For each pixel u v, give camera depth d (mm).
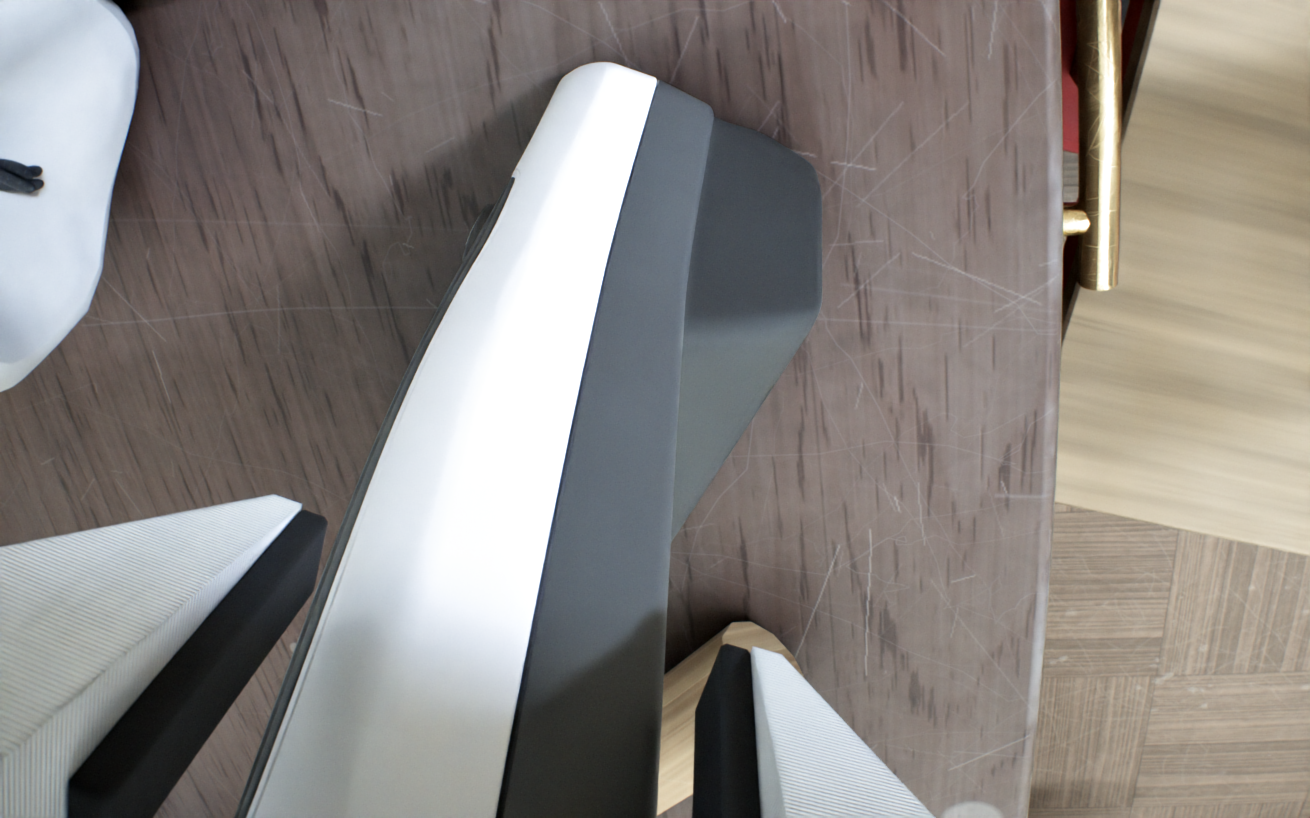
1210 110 292
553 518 78
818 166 165
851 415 186
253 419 216
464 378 89
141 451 229
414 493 76
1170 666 1161
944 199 163
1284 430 335
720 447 138
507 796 56
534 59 167
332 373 206
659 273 117
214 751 280
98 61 166
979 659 206
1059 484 364
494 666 63
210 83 180
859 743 57
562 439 85
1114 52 257
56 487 242
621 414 92
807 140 164
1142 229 315
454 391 87
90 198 183
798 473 194
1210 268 315
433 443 81
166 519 56
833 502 195
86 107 169
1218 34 281
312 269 195
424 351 99
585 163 129
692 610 215
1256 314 318
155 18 176
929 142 160
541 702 63
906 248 169
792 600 208
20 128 159
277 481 223
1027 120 155
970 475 186
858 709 219
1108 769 1258
